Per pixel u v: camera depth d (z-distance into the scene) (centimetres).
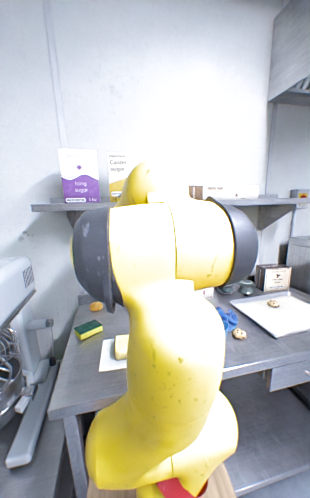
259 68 115.0
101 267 19.0
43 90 94.4
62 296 117.4
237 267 21.5
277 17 108.9
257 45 112.0
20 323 92.3
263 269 124.6
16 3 85.9
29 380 87.0
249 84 115.6
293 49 101.4
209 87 111.0
